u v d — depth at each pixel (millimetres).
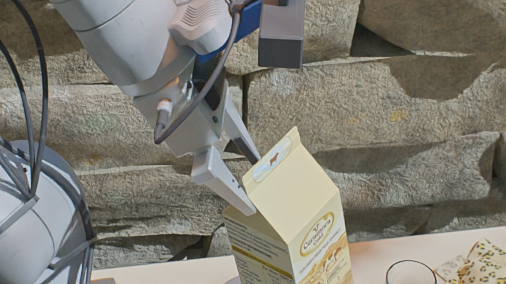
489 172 1259
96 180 1157
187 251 1318
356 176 1243
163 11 695
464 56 1150
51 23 1030
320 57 1111
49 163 780
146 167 1163
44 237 756
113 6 674
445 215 1323
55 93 1077
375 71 1131
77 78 1084
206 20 669
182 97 715
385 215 1296
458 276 1117
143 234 1244
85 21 681
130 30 684
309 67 1110
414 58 1139
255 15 692
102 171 1154
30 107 1072
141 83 710
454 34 1105
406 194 1261
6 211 737
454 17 1083
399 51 1133
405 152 1225
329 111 1147
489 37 1104
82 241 828
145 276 1121
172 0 709
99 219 1218
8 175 740
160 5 694
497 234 1171
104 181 1158
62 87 1083
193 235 1284
